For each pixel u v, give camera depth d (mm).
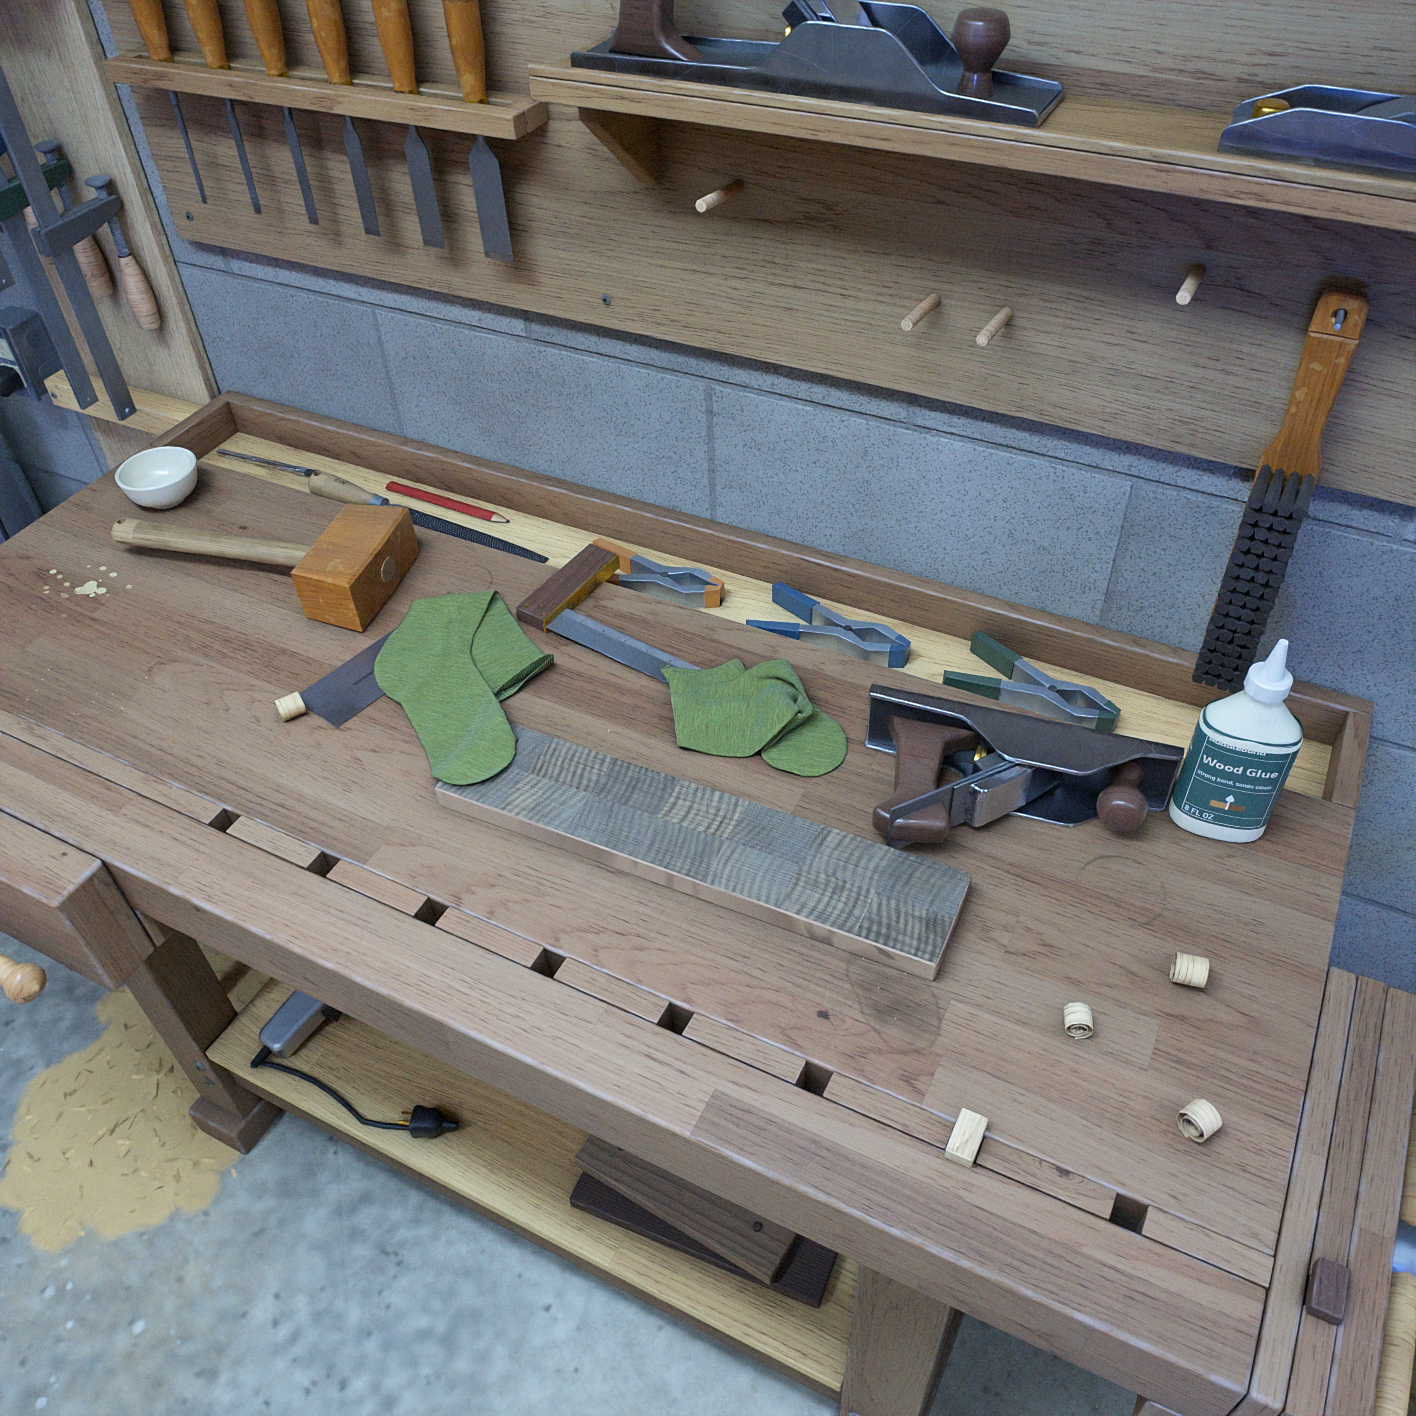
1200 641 1092
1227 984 849
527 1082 850
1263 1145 764
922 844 949
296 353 1406
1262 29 756
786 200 983
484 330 1249
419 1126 1429
